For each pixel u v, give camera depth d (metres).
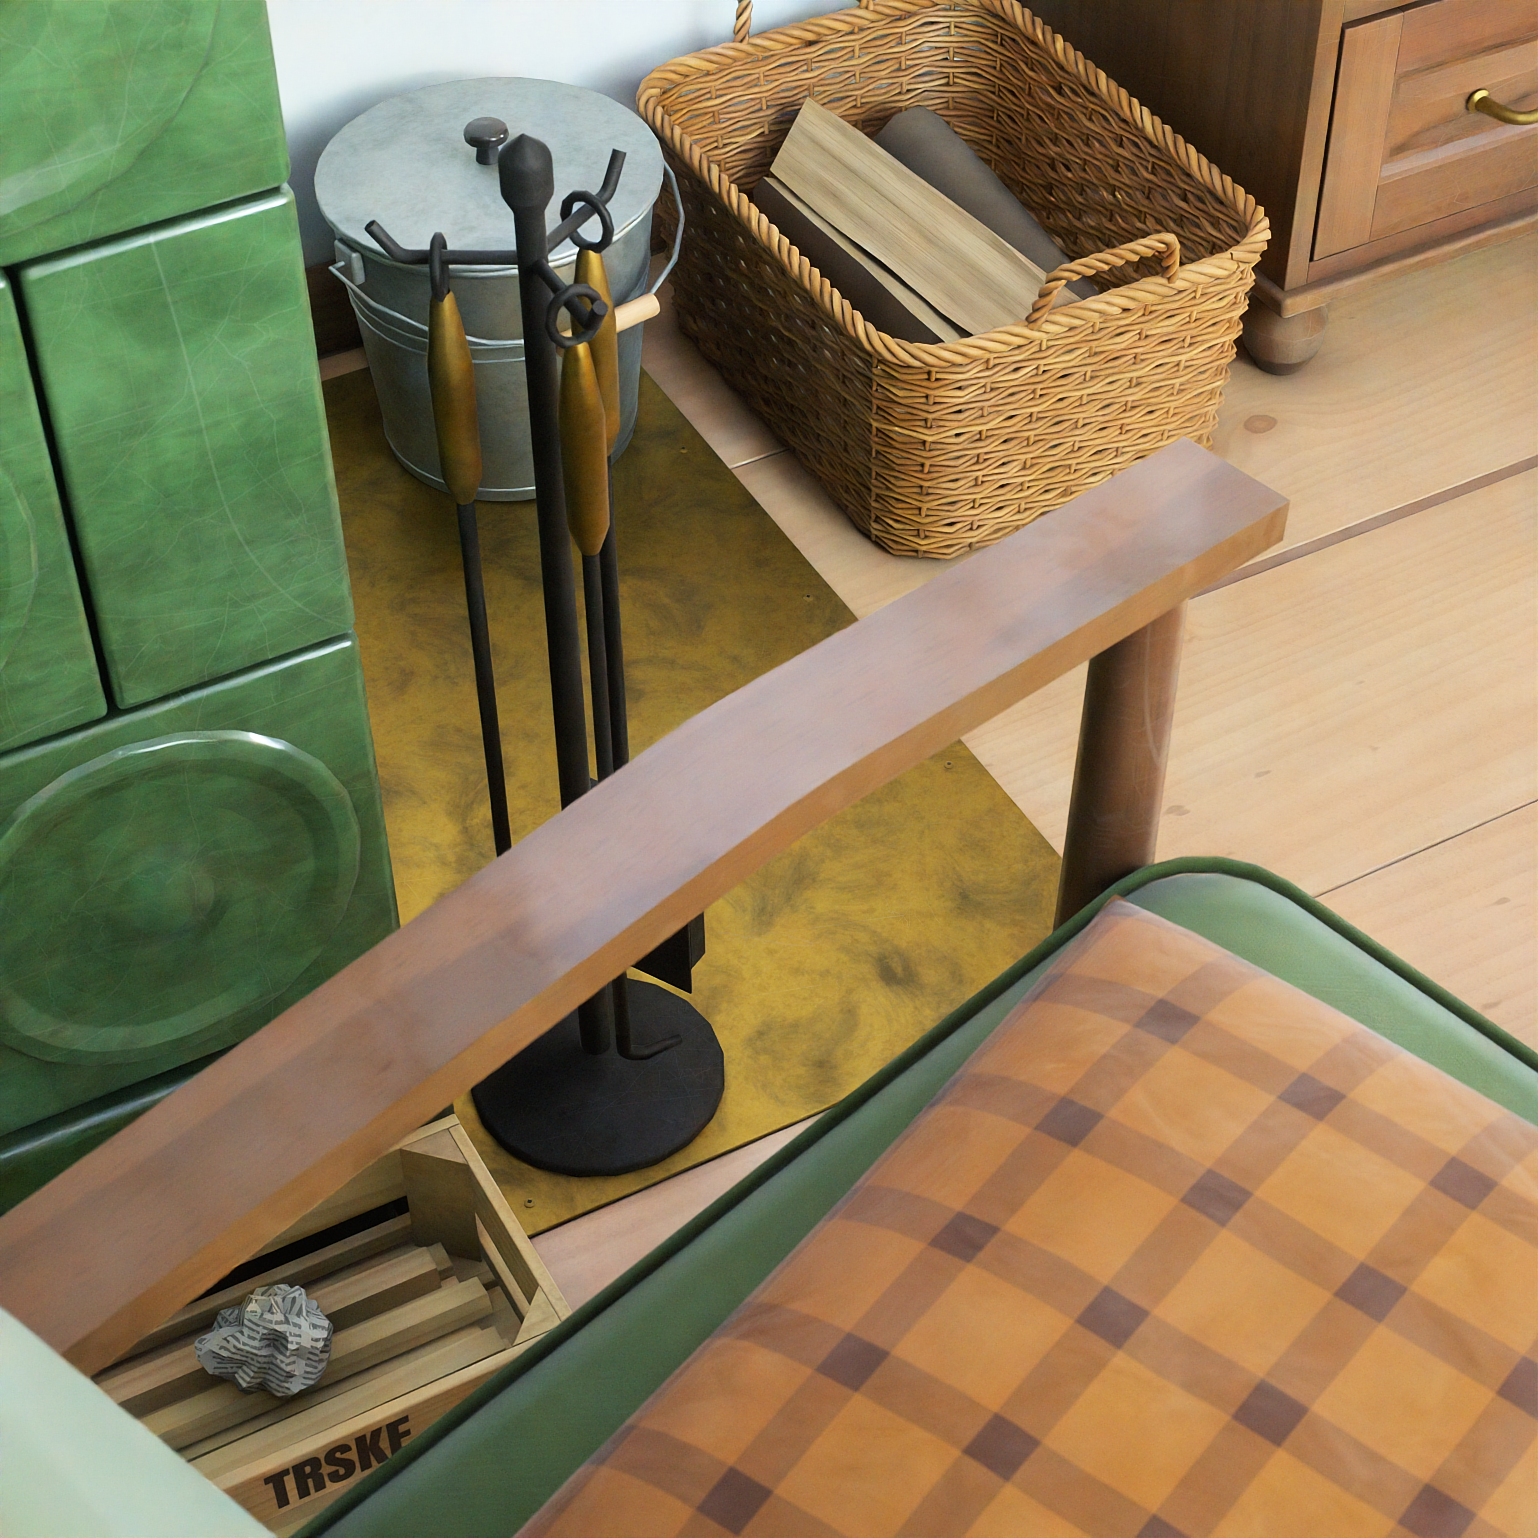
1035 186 2.255
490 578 2.024
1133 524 1.125
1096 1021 1.035
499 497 2.078
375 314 1.989
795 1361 0.940
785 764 1.016
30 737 1.285
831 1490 0.900
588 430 1.309
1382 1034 1.136
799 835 1.017
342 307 2.203
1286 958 1.165
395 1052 0.944
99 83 1.100
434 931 0.977
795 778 1.011
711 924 1.788
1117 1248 0.948
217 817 1.372
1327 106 1.997
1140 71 2.166
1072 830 1.238
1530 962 1.764
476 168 1.979
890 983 1.752
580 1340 1.084
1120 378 1.993
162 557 1.258
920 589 1.091
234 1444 1.475
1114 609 1.088
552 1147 1.653
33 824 1.312
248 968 1.446
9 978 1.370
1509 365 2.201
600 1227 1.627
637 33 2.195
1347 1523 0.873
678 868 0.987
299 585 1.307
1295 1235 0.950
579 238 1.338
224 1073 0.944
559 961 0.964
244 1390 1.489
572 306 1.268
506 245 1.920
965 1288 0.944
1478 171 2.115
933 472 1.973
